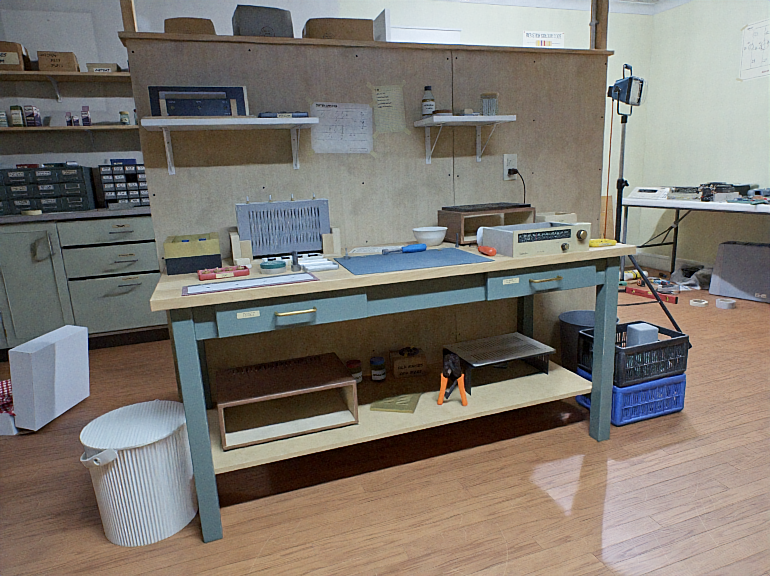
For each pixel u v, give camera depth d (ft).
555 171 7.797
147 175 5.973
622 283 14.492
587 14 14.833
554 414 7.230
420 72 6.800
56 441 7.125
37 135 11.047
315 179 6.624
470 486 5.682
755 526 4.866
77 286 10.479
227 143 6.190
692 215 15.121
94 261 10.491
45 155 11.167
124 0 5.593
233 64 6.039
